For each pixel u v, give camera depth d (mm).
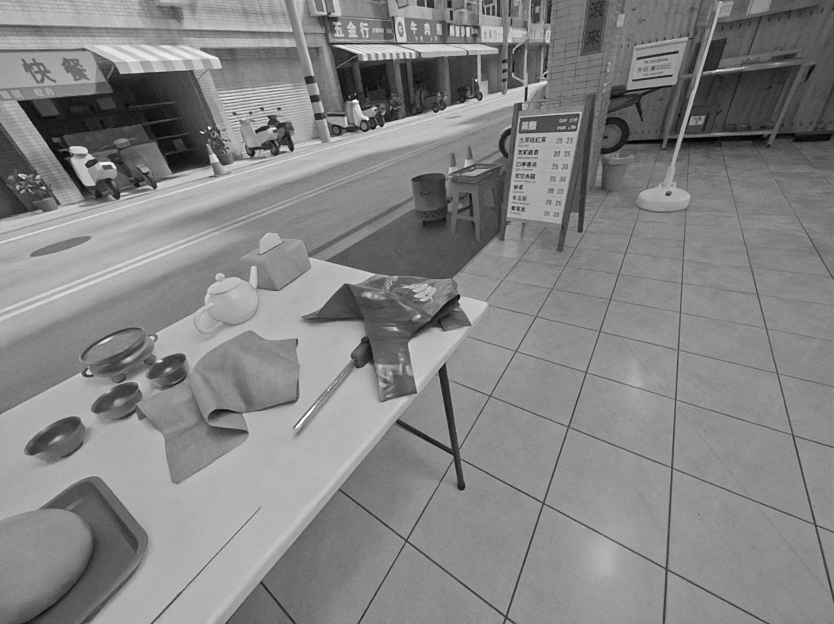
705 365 1297
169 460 418
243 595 304
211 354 458
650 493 950
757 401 1140
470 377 1418
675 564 812
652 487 962
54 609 304
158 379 521
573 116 1944
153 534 351
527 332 1613
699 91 4003
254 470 398
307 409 467
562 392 1286
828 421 1049
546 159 2125
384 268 2428
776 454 990
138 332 612
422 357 523
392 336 541
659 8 3836
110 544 346
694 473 978
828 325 1379
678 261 1949
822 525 835
